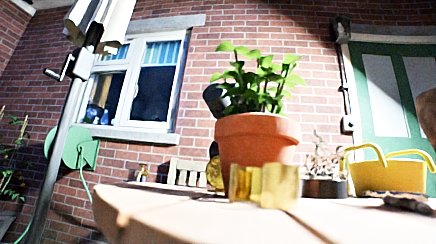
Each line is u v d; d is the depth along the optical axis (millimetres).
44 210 555
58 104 1856
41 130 1792
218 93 516
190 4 1996
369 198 311
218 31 1832
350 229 75
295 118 1495
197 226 73
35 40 2239
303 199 276
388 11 1677
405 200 148
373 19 1670
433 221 104
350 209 149
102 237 1405
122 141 1627
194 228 69
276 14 1813
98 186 173
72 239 1427
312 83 1559
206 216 97
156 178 1497
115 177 1540
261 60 277
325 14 1750
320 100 1509
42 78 2009
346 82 1523
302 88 1558
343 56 1576
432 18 1593
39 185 1611
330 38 1663
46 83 1975
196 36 1847
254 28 1791
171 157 1464
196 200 173
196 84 1690
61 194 1557
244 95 264
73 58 667
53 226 1479
